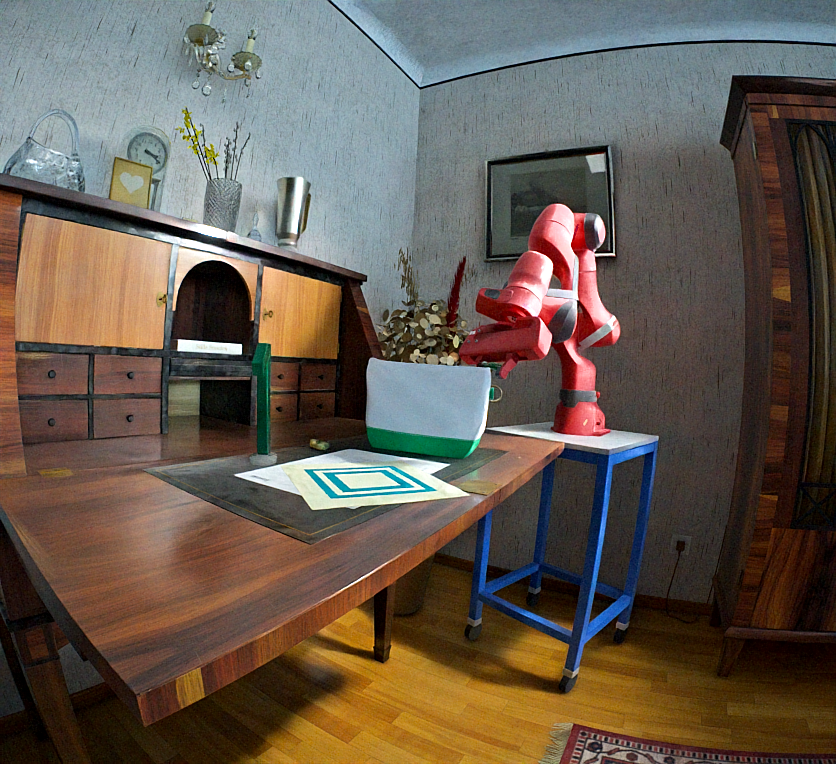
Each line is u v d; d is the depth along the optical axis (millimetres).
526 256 911
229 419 1090
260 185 1342
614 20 1513
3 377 457
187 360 885
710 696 940
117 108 886
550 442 1033
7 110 645
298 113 1451
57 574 249
